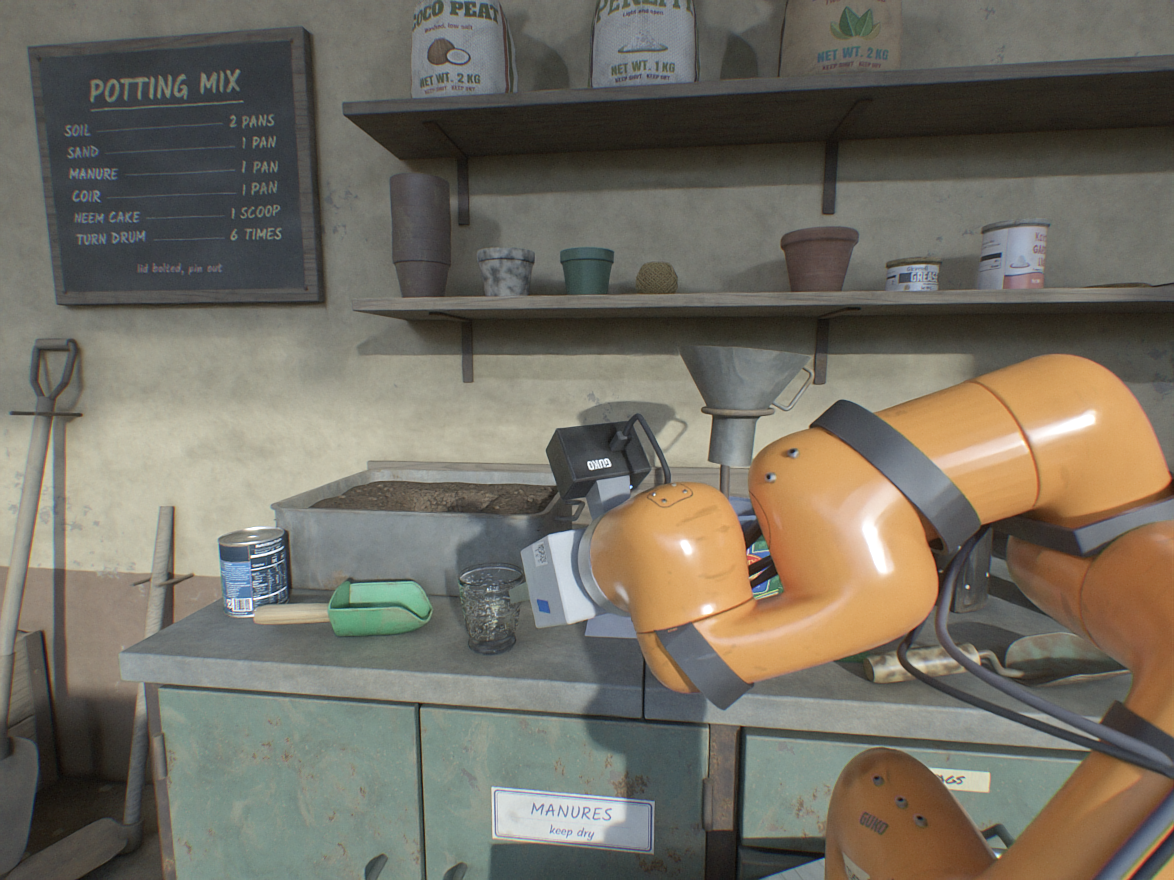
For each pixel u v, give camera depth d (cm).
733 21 120.2
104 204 138.8
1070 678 64.0
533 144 122.4
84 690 160.9
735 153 123.4
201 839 77.4
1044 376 30.2
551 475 123.8
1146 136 114.0
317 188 134.4
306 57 129.5
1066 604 30.2
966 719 62.7
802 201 123.0
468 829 72.3
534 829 71.1
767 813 67.3
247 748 74.7
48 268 146.1
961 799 64.3
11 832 134.6
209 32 133.7
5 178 144.4
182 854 78.1
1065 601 30.2
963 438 29.9
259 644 77.1
